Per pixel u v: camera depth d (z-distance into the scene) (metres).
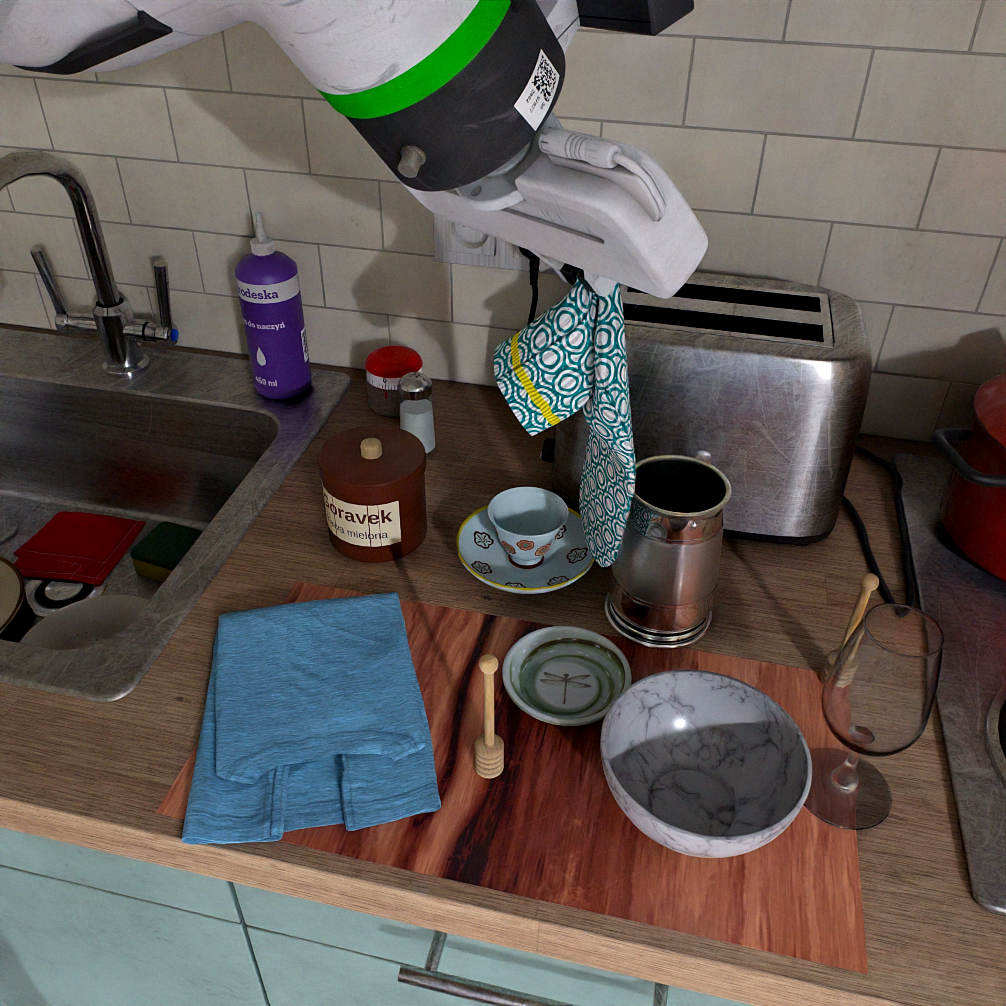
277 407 1.017
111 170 1.008
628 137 0.864
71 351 1.113
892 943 0.550
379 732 0.658
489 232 0.543
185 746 0.657
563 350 0.564
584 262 0.488
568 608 0.774
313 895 0.603
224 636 0.722
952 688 0.701
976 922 0.561
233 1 0.361
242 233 1.017
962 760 0.648
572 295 0.553
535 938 0.570
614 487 0.647
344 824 0.608
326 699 0.680
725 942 0.549
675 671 0.632
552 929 0.559
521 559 0.792
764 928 0.556
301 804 0.617
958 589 0.790
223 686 0.681
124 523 1.118
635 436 0.799
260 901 0.712
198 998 0.858
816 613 0.773
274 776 0.628
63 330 1.058
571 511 0.839
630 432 0.583
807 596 0.789
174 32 0.387
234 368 1.085
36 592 1.027
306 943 0.738
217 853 0.599
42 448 1.119
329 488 0.785
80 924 0.818
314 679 0.695
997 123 0.788
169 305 1.019
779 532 0.825
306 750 0.647
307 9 0.350
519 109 0.407
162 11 0.370
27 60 0.393
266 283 0.943
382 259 0.997
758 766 0.620
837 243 0.878
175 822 0.609
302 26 0.359
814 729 0.675
